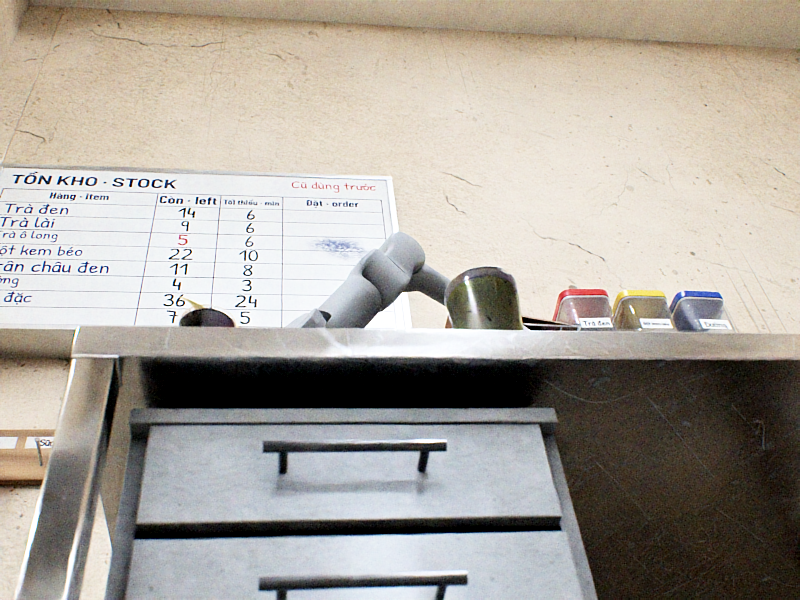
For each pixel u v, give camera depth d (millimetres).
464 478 825
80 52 2498
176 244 1927
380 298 1239
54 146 2161
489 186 2229
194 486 789
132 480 809
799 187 2374
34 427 1553
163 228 1961
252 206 2051
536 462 848
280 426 847
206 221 1994
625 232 2147
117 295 1795
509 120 2470
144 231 1947
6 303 1746
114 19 2658
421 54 2698
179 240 1937
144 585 716
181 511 769
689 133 2520
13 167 2063
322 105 2426
